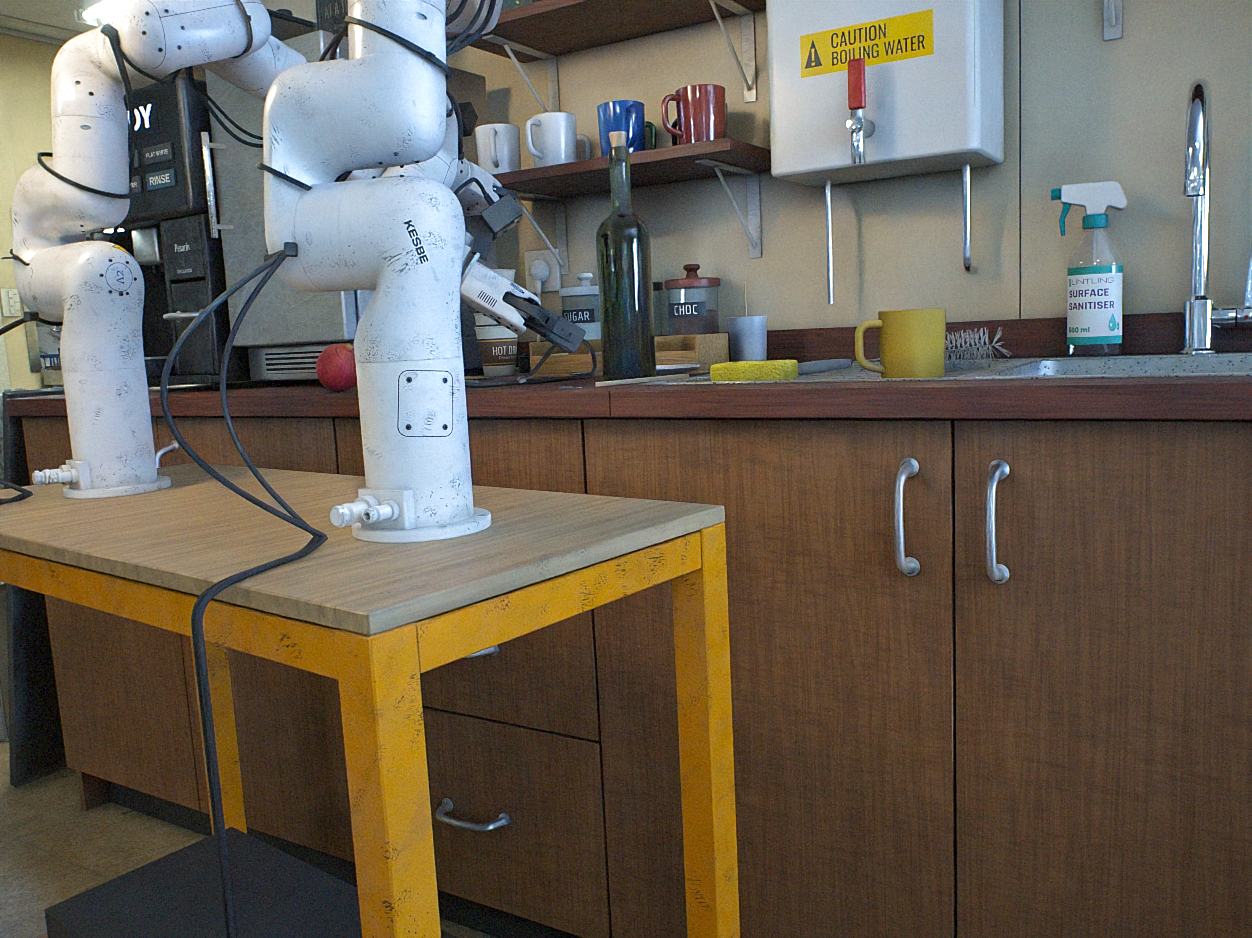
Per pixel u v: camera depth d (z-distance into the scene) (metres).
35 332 4.355
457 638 0.716
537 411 1.317
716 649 0.976
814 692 1.192
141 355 1.286
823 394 1.109
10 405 1.998
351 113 0.862
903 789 1.150
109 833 2.043
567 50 1.945
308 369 1.808
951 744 1.114
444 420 0.887
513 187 1.845
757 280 1.828
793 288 1.794
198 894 1.325
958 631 1.092
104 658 1.990
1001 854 1.101
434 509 0.889
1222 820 0.981
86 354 1.235
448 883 1.564
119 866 1.908
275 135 0.875
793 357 1.795
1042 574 1.038
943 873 1.139
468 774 1.509
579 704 1.380
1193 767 0.988
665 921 1.354
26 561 0.994
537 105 2.022
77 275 1.214
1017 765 1.079
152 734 1.938
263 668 1.731
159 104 1.815
